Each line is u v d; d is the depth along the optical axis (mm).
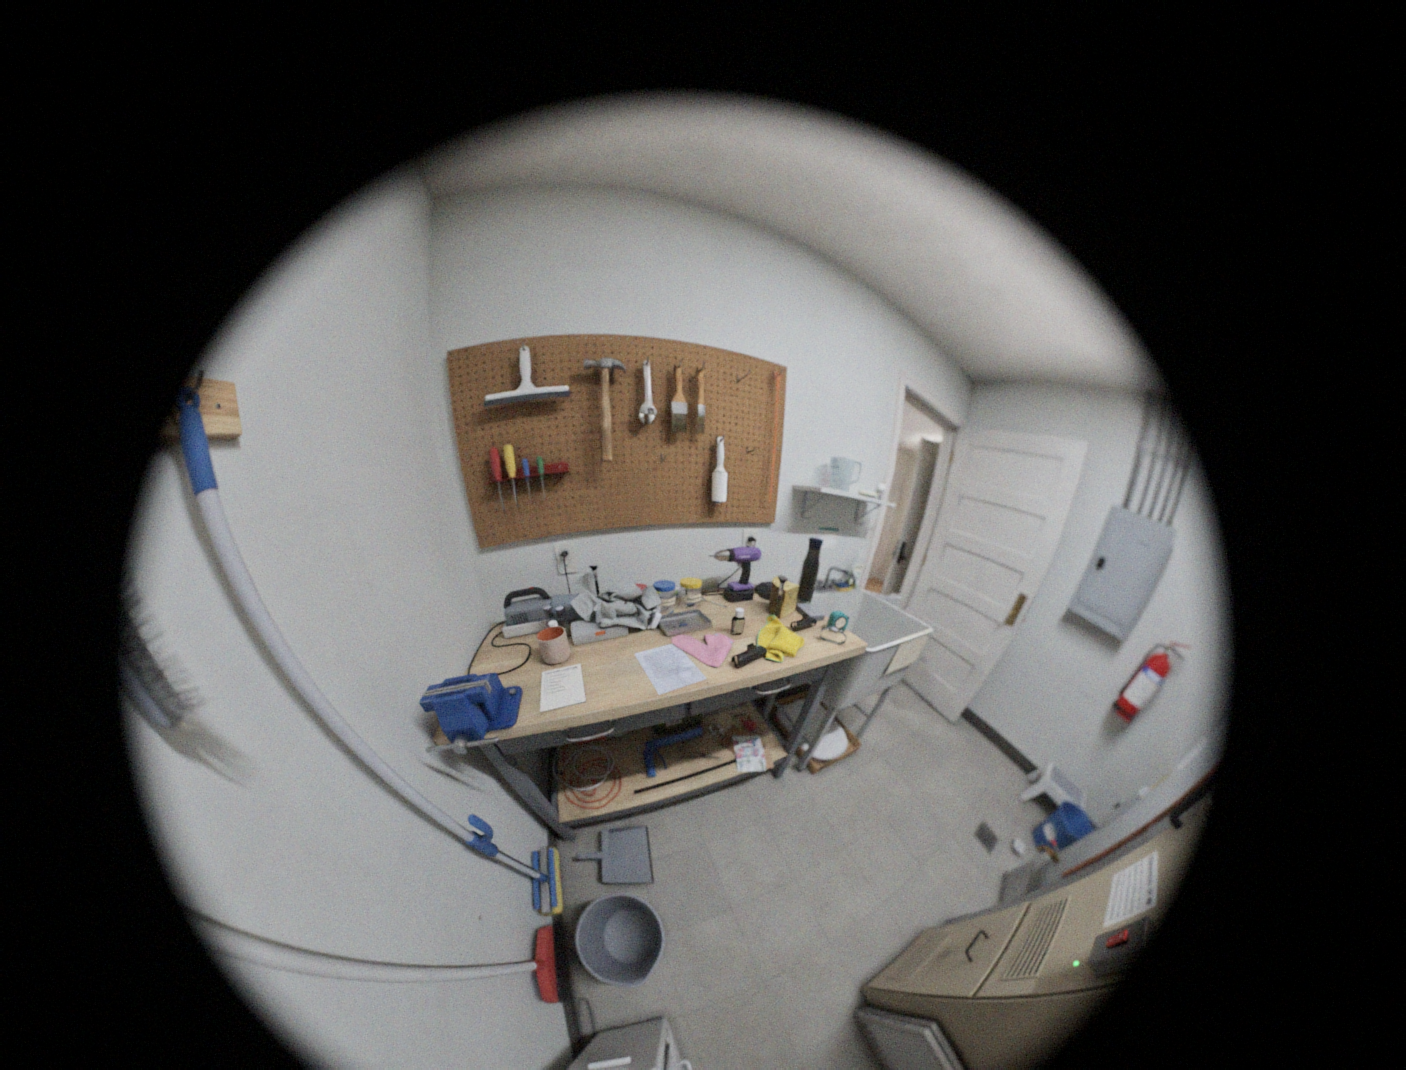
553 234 249
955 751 1237
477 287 290
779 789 1219
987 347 451
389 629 368
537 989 377
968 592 1237
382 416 279
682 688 593
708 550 1015
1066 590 689
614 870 905
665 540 941
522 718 506
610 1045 294
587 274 363
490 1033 176
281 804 106
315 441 154
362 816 217
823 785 1211
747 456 822
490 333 394
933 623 1546
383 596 355
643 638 776
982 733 1301
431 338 332
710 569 1064
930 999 217
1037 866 414
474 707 408
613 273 379
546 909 574
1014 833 697
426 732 432
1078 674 656
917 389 775
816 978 511
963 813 900
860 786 1174
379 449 297
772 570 1161
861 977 472
